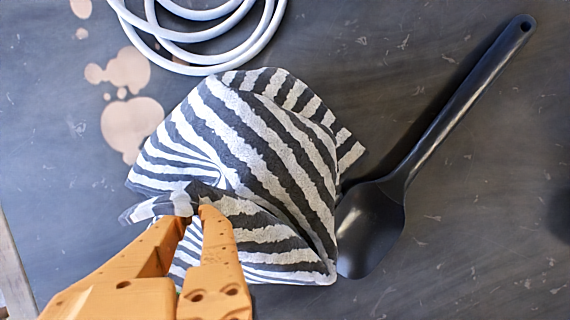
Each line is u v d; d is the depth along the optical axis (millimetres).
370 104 312
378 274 318
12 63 307
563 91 313
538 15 310
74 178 312
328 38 309
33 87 308
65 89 309
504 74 312
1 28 306
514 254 318
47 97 309
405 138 313
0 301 1091
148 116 309
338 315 319
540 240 318
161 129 265
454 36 310
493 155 314
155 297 90
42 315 96
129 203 313
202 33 300
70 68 308
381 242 305
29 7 306
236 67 309
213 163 260
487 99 312
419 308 319
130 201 313
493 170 315
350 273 291
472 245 317
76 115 310
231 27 304
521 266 318
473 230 317
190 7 307
